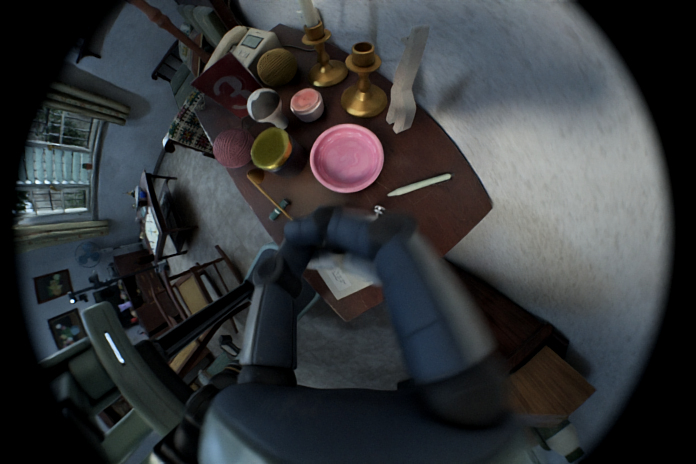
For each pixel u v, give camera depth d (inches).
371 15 3.97
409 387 42.99
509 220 8.41
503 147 5.49
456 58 3.70
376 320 44.07
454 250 25.05
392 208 10.28
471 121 6.32
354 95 8.51
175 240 44.81
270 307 2.08
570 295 3.87
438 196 9.67
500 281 13.98
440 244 10.20
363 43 4.35
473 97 4.89
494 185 8.14
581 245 2.76
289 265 2.91
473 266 20.44
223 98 7.08
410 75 4.48
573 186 2.46
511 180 6.34
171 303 59.19
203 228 47.81
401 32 4.23
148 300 46.49
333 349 48.50
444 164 9.19
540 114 2.38
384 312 43.26
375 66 5.32
